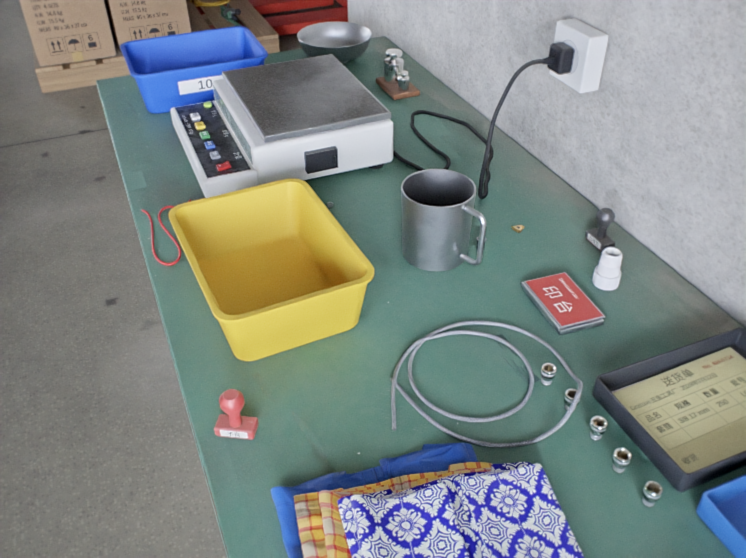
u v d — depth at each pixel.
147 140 1.342
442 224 0.967
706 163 0.923
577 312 0.925
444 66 1.533
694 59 0.899
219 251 1.046
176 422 1.836
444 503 0.678
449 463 0.746
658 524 0.699
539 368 0.867
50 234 2.511
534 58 1.219
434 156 1.287
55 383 1.947
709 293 0.974
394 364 0.874
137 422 1.837
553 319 0.915
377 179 1.224
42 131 3.139
